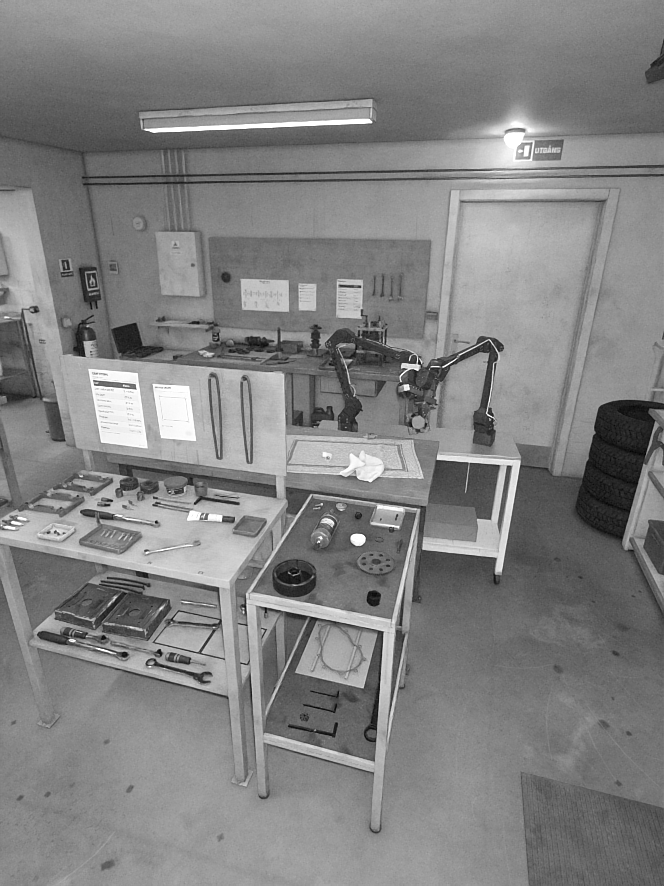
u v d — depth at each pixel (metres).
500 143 3.444
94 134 3.434
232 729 1.738
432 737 2.005
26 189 3.824
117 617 1.940
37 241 3.961
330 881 1.559
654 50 1.761
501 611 2.673
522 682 2.253
